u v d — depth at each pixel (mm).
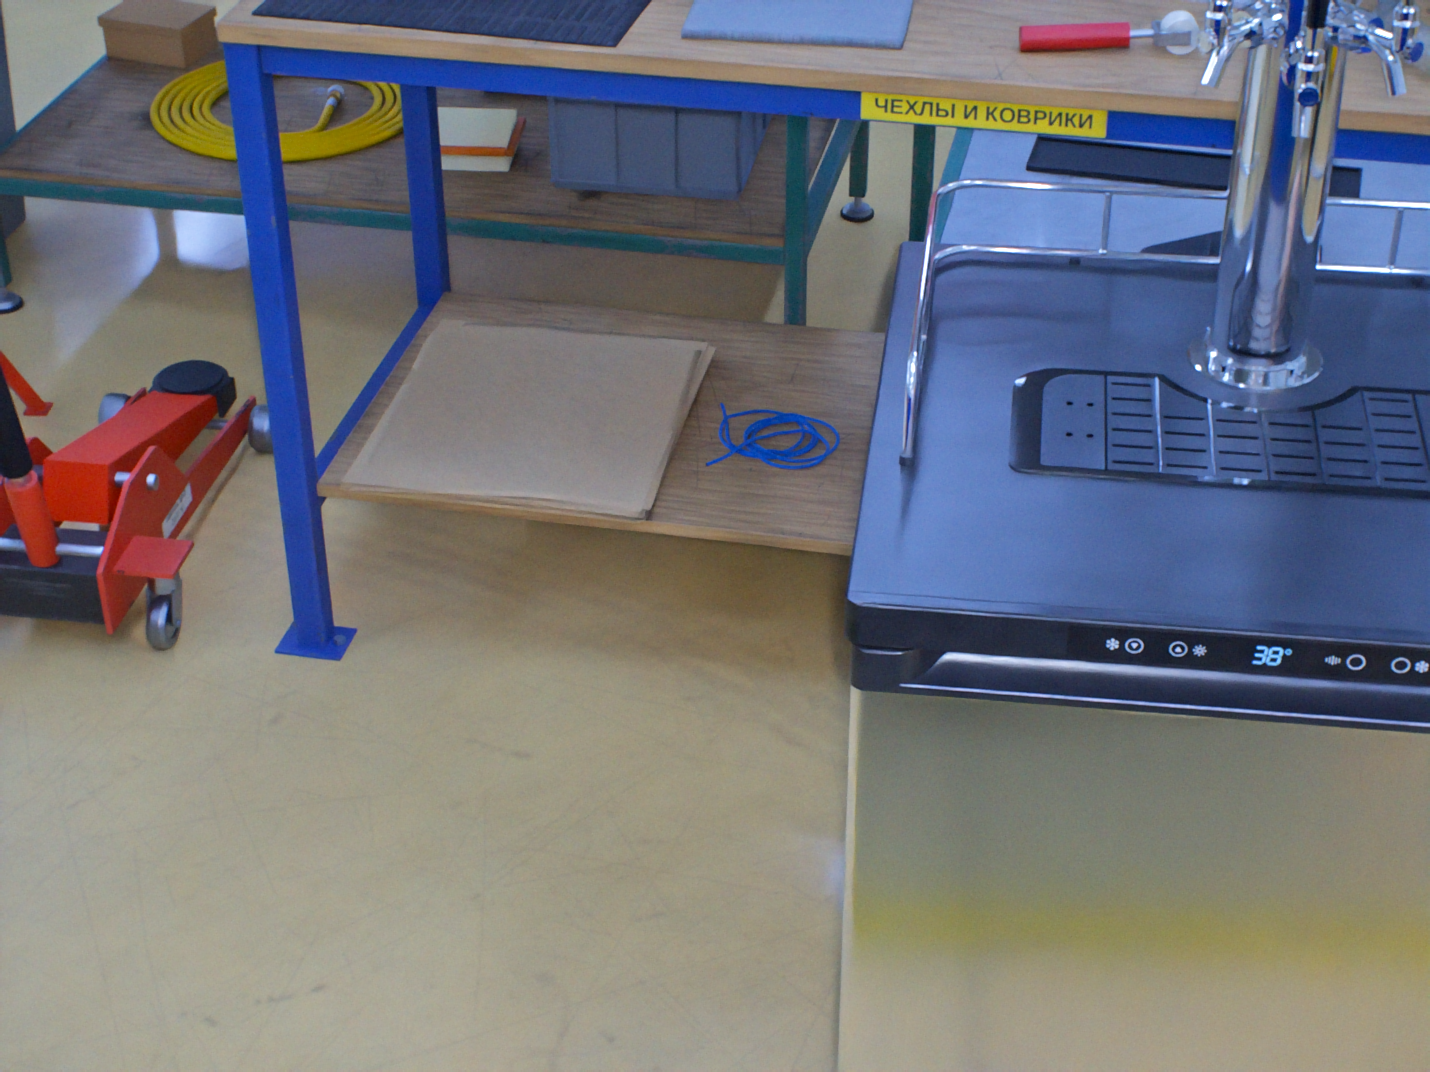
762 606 3188
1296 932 1754
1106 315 1997
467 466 2993
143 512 3133
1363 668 1617
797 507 2947
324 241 4121
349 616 3173
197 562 3283
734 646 3112
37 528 2991
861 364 3251
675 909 2687
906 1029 1859
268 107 2706
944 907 1786
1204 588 1657
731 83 2564
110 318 3886
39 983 2592
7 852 2774
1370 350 1944
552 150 3666
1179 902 1753
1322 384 1897
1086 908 1768
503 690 3034
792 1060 2491
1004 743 1695
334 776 2889
